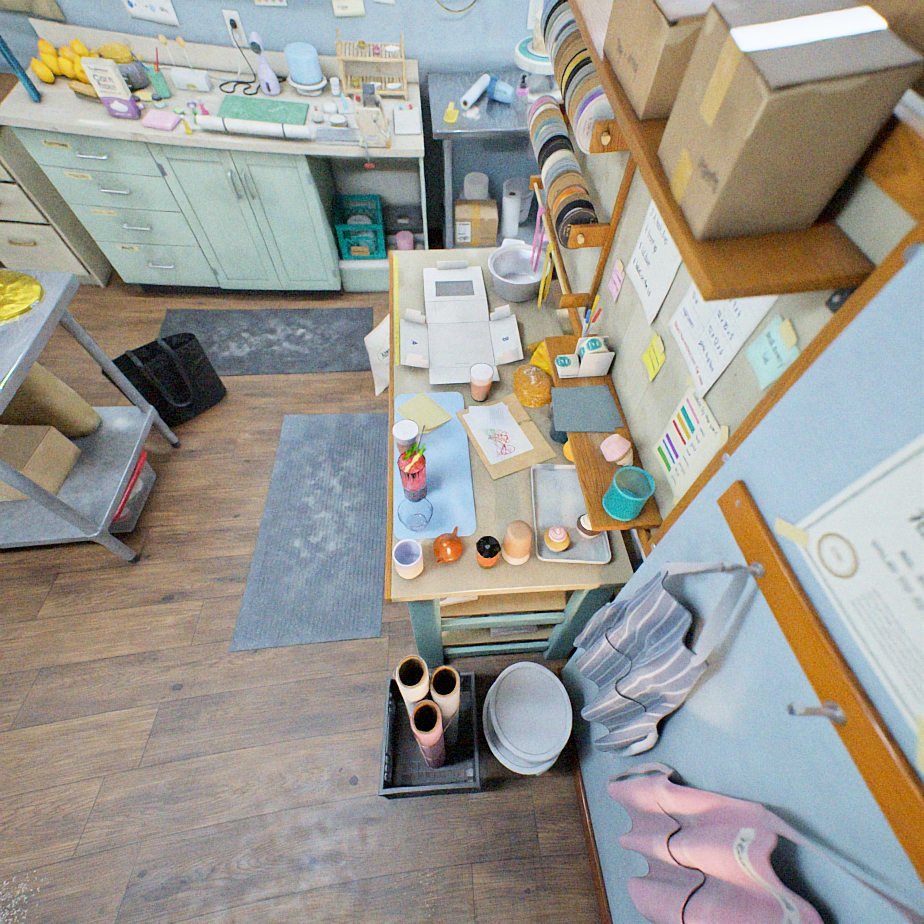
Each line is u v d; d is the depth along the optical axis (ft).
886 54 1.770
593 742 5.064
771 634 2.254
